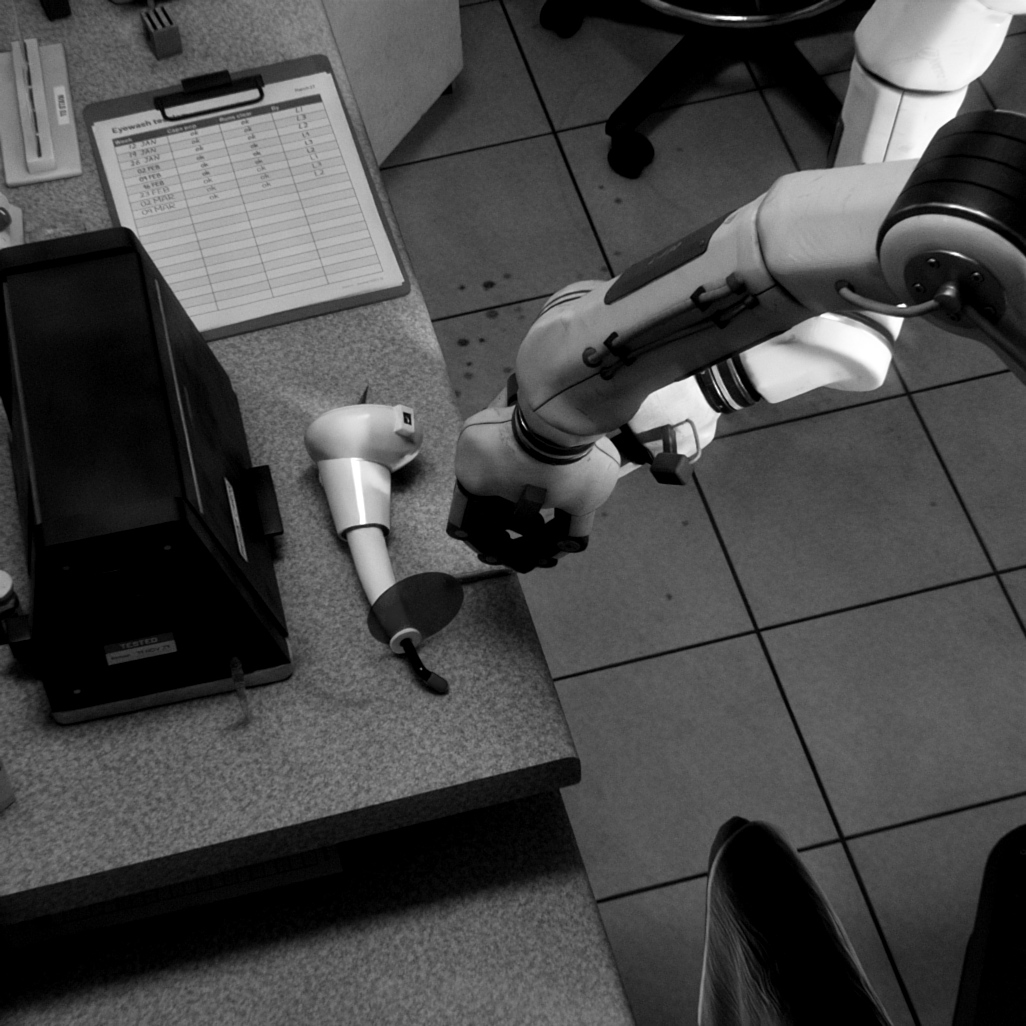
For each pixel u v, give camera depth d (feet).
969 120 4.454
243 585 6.033
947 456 10.453
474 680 6.246
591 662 9.887
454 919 6.391
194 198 7.317
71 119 7.530
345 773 6.094
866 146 5.525
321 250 7.165
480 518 6.000
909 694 9.732
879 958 9.038
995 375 10.716
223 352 6.959
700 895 9.227
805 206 4.624
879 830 9.372
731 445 10.539
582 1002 6.232
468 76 12.013
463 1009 6.234
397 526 6.556
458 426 6.760
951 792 9.452
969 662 9.812
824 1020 5.571
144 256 6.339
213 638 6.071
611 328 5.142
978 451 10.462
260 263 7.147
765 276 4.720
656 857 9.333
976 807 9.415
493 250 11.295
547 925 6.369
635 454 6.274
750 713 9.708
